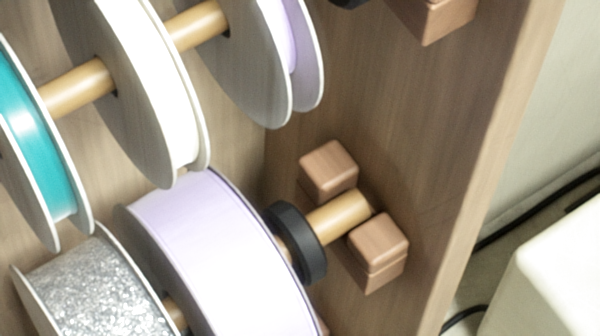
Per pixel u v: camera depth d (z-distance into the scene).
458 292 1.016
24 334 0.675
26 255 0.606
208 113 0.605
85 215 0.339
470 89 0.434
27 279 0.511
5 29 0.458
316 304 0.737
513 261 0.850
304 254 0.536
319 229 0.551
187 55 0.551
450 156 0.475
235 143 0.648
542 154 0.987
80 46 0.368
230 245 0.502
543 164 1.010
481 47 0.412
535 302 0.849
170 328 0.490
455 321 0.995
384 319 0.642
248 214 0.509
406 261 0.572
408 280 0.582
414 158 0.506
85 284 0.497
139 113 0.345
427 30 0.391
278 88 0.355
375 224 0.557
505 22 0.390
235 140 0.646
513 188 1.011
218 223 0.507
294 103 0.384
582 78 0.900
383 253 0.550
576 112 0.955
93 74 0.351
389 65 0.482
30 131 0.322
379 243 0.553
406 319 0.612
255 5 0.338
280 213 0.542
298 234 0.536
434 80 0.455
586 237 0.849
